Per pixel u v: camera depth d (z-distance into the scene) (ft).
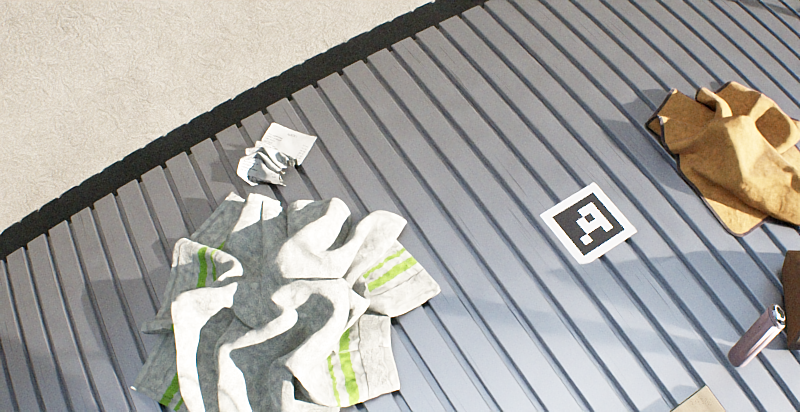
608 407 2.291
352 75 3.176
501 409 2.337
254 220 2.702
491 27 3.247
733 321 2.408
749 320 2.378
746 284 2.452
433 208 2.770
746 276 2.468
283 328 2.324
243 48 3.242
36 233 3.367
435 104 3.087
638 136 2.845
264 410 2.381
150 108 3.204
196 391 2.352
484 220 2.719
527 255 2.623
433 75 3.124
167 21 2.875
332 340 2.288
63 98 2.856
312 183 2.895
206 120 3.475
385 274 2.630
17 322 2.718
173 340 2.451
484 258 2.636
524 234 2.669
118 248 2.835
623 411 2.276
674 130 2.761
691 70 3.004
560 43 3.154
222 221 2.829
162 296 2.695
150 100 3.167
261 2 3.082
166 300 2.666
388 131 2.992
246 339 2.336
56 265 2.874
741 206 2.614
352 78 3.167
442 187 2.815
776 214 2.530
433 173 2.854
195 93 3.294
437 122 2.985
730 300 2.429
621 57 3.078
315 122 3.057
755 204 2.558
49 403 2.493
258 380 2.425
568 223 2.671
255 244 2.702
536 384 2.366
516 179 2.798
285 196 2.874
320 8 3.301
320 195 2.858
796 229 2.570
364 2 3.419
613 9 3.258
